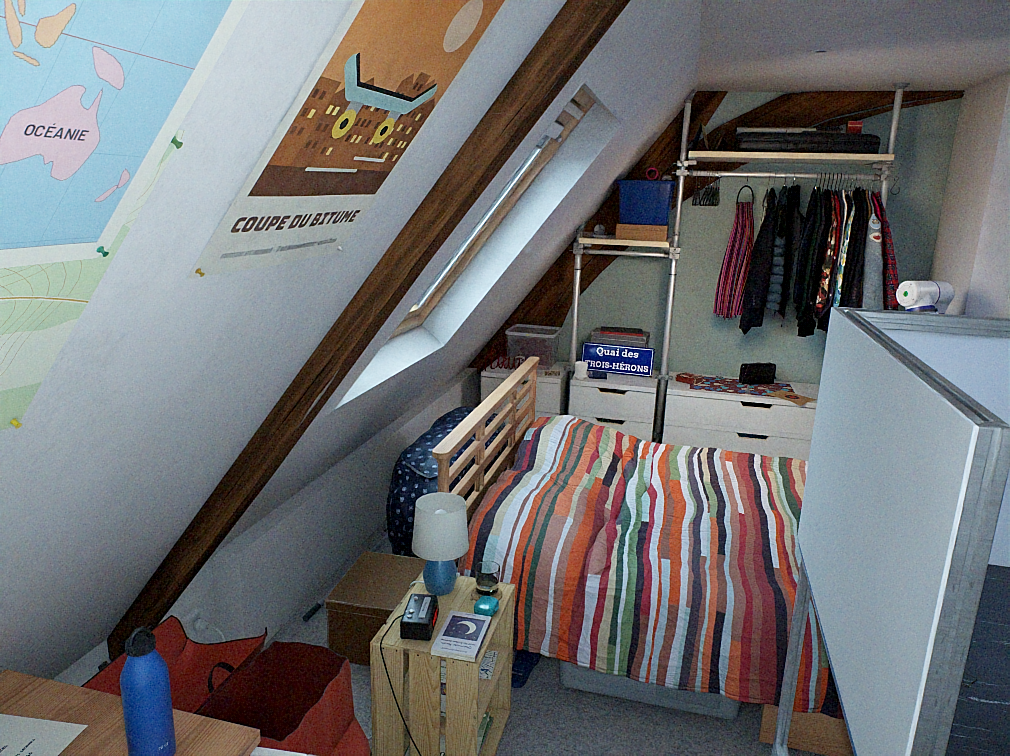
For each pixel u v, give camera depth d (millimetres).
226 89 728
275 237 1058
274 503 2748
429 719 1972
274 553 2732
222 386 1346
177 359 1098
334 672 1789
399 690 1974
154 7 572
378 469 3644
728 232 4650
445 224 1527
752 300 4271
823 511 1605
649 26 2085
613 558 2405
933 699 907
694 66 3523
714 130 4493
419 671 1942
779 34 2901
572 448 3128
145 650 1152
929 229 4353
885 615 1078
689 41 2858
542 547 2385
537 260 4038
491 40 1199
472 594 2204
